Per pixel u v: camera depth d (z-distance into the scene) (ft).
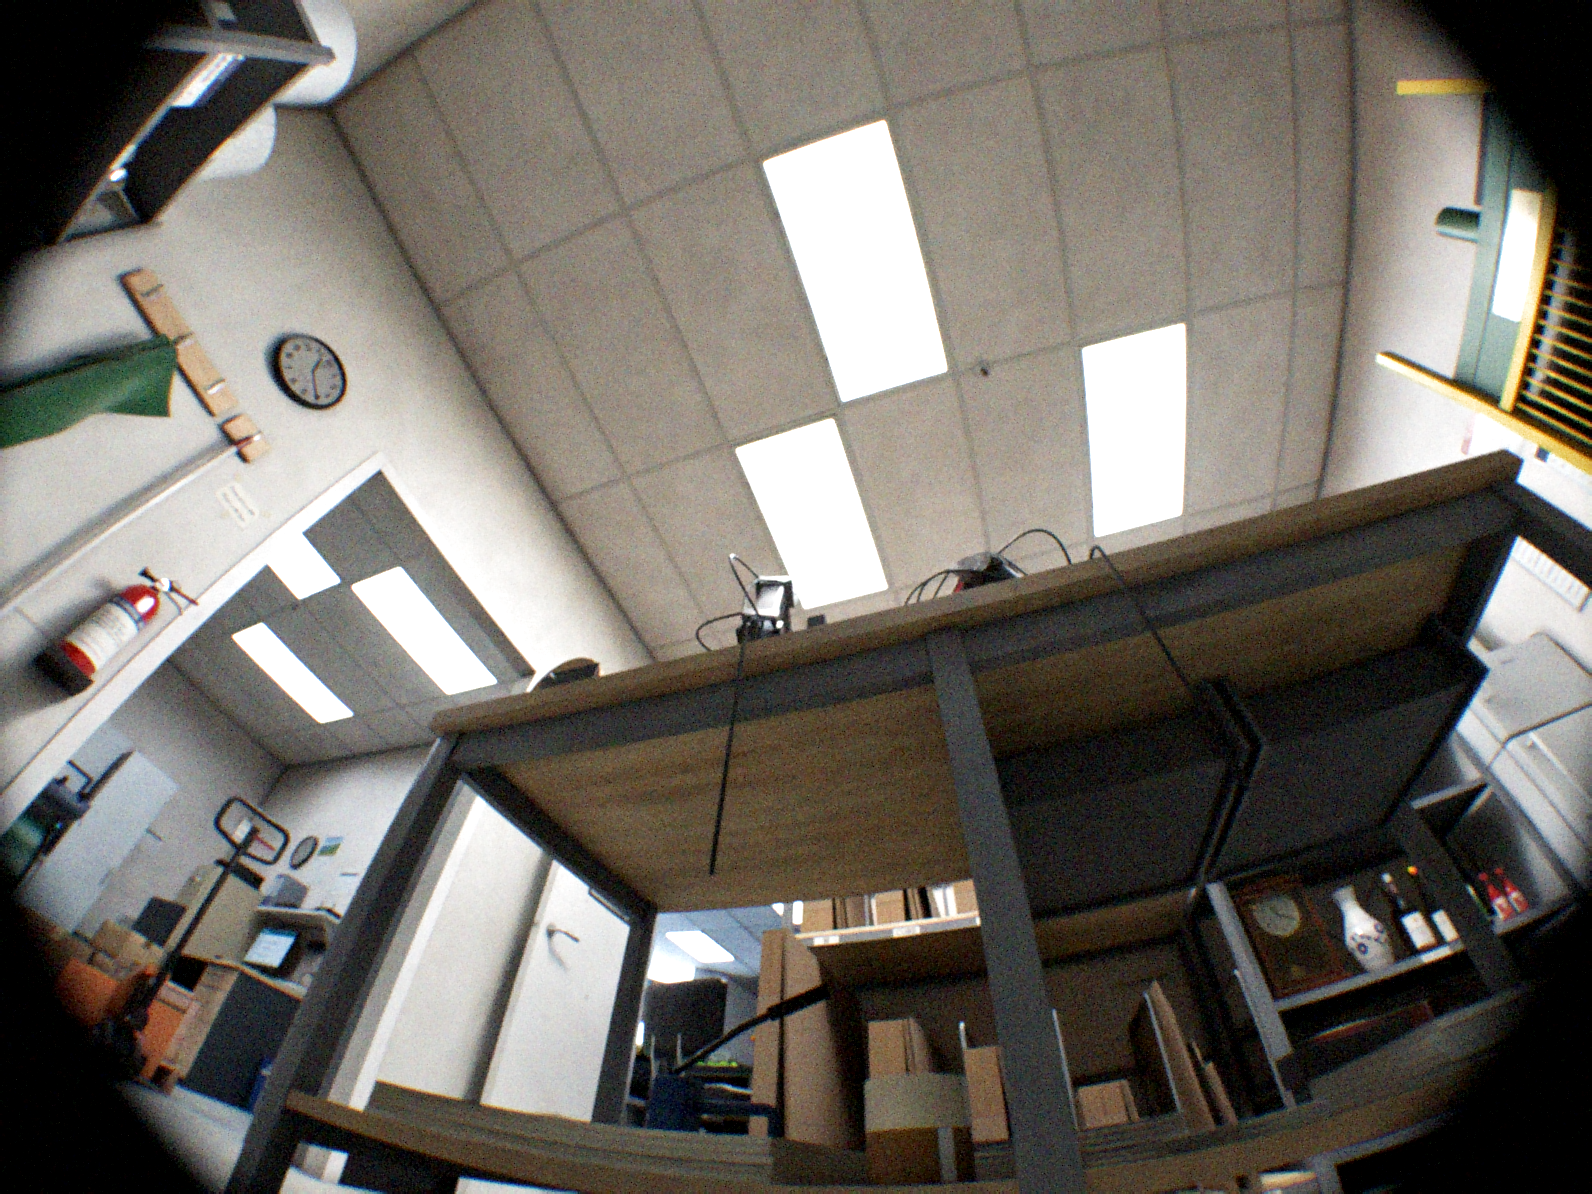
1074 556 10.929
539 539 9.939
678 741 3.357
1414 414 6.847
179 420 4.322
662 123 6.846
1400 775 2.862
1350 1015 4.858
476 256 7.880
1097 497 10.107
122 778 11.047
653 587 11.711
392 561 11.510
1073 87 6.327
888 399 9.207
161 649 3.861
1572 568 1.689
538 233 7.712
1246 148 6.484
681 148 7.048
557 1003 6.441
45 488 3.099
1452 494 2.156
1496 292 3.451
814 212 7.536
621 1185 1.313
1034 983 1.461
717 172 7.235
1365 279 6.991
